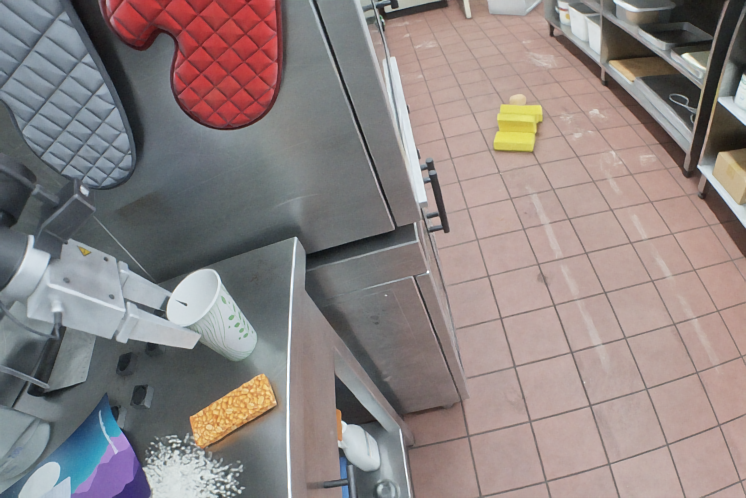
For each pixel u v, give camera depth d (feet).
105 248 1.867
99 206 1.660
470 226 5.952
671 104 5.894
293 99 1.525
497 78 8.322
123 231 1.821
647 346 4.488
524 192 6.157
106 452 1.513
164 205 1.773
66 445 1.587
